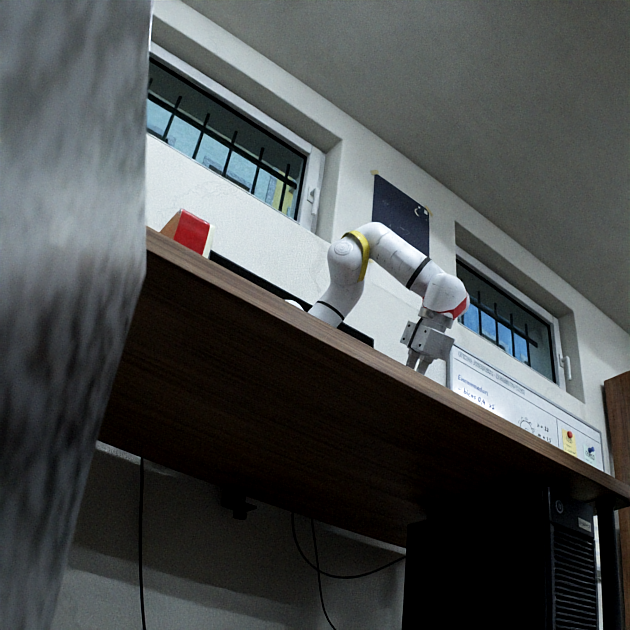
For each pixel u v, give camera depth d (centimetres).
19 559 20.1
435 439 117.4
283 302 92.3
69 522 27.7
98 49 18.4
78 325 23.8
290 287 196.4
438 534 140.6
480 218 290.9
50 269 18.9
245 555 150.5
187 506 146.5
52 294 19.6
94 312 26.1
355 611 163.3
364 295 216.8
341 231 222.6
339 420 114.6
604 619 124.2
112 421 126.4
